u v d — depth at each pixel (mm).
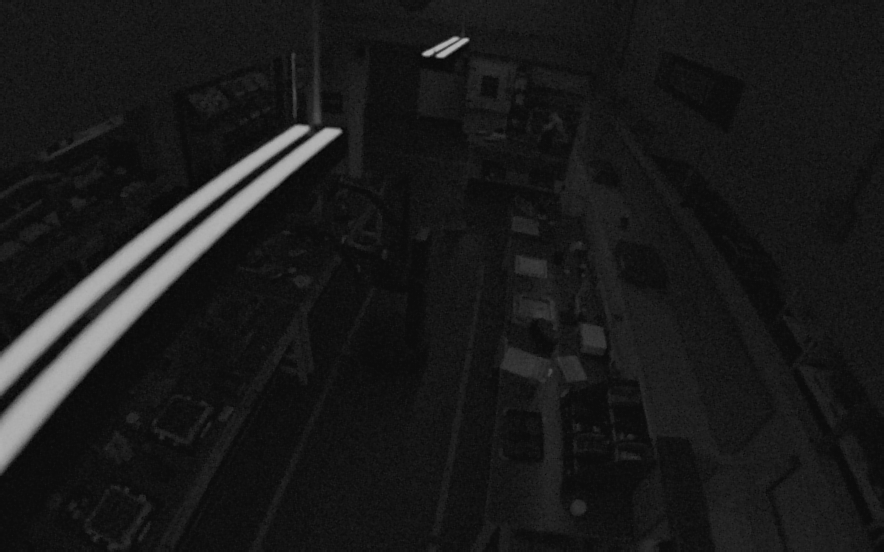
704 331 1635
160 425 1951
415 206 6073
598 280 3292
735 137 1388
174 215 599
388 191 6394
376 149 7830
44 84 1240
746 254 4922
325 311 4126
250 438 2900
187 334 2554
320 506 2559
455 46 2679
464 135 8854
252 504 2491
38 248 3096
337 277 4581
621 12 3221
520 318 2971
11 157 1179
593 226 3871
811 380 3554
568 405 2320
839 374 3623
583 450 2012
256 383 2405
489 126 8551
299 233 3565
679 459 940
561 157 5994
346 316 4100
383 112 9791
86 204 3726
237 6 2333
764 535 938
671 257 2099
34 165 3339
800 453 943
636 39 2757
